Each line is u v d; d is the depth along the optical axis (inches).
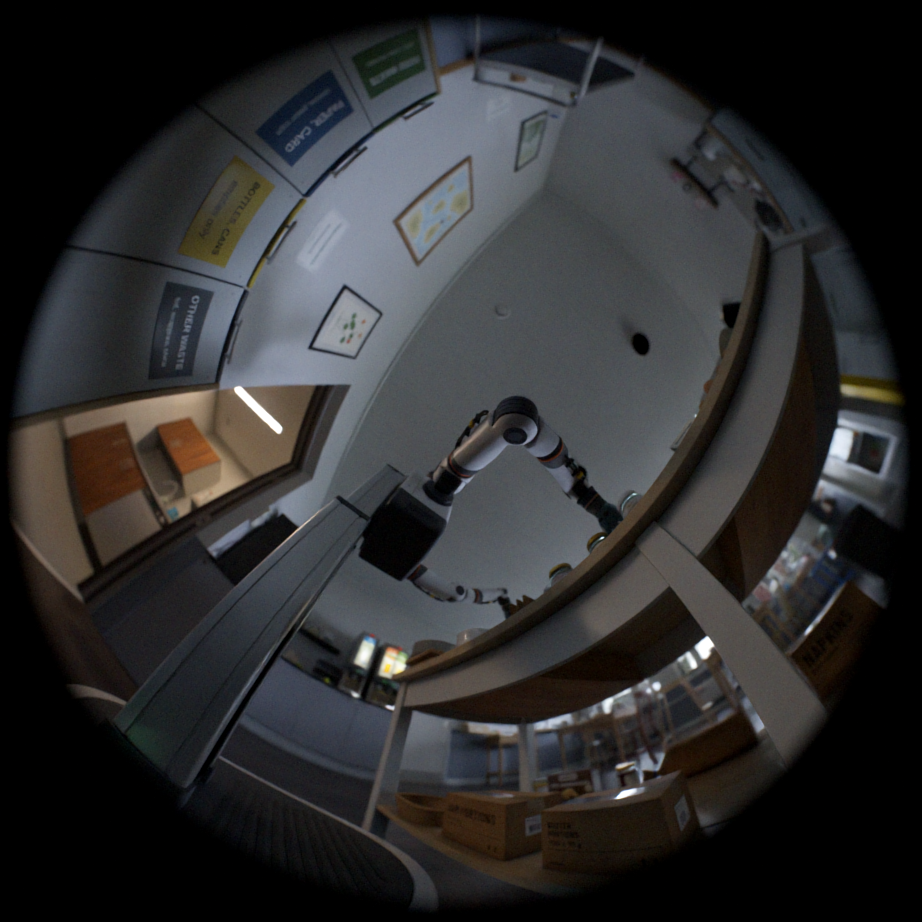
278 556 11.54
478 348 77.67
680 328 60.86
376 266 34.71
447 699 15.54
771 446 4.73
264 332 23.47
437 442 90.52
